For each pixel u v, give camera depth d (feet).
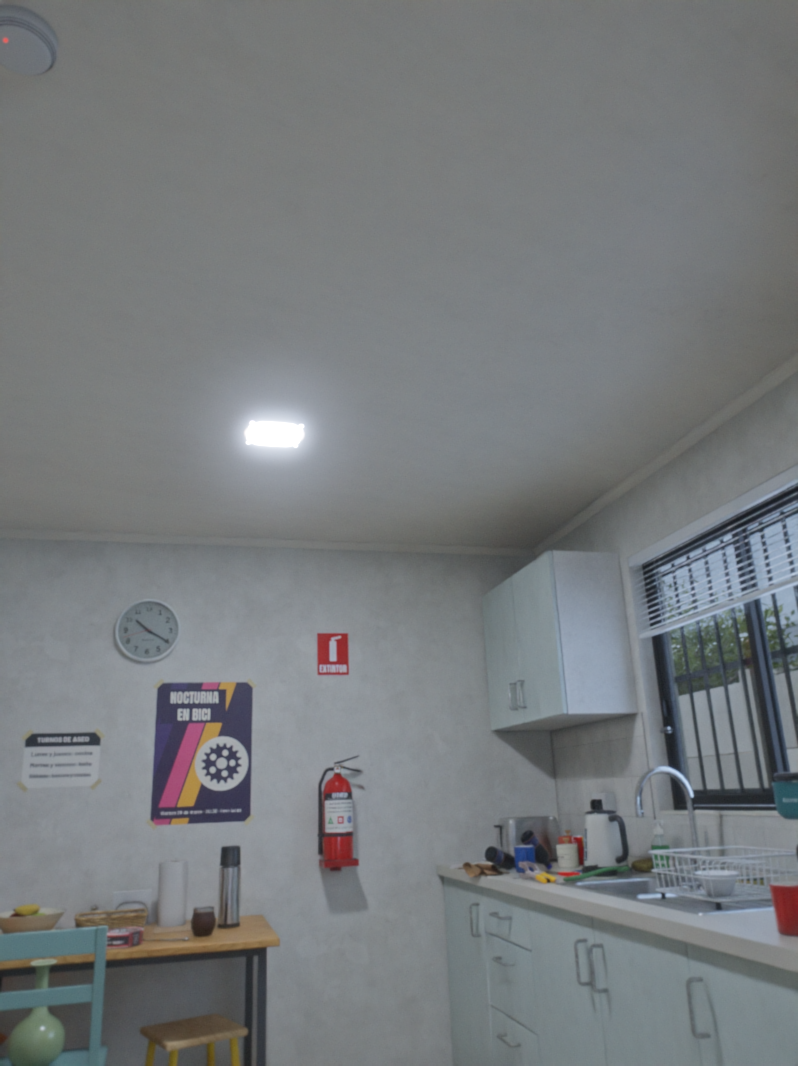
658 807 10.223
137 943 9.228
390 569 13.467
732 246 6.389
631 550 11.087
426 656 13.167
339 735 12.464
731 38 4.614
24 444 9.360
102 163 5.330
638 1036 6.875
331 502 11.552
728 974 5.787
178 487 10.795
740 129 5.254
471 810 12.600
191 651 12.316
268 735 12.216
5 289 6.576
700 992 6.087
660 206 5.919
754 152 5.450
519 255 6.395
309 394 8.455
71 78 4.706
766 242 6.359
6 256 6.187
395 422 9.161
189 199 5.673
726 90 4.956
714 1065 5.901
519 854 10.522
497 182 5.624
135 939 9.214
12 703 11.522
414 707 12.870
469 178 5.578
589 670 10.767
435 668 13.143
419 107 4.989
